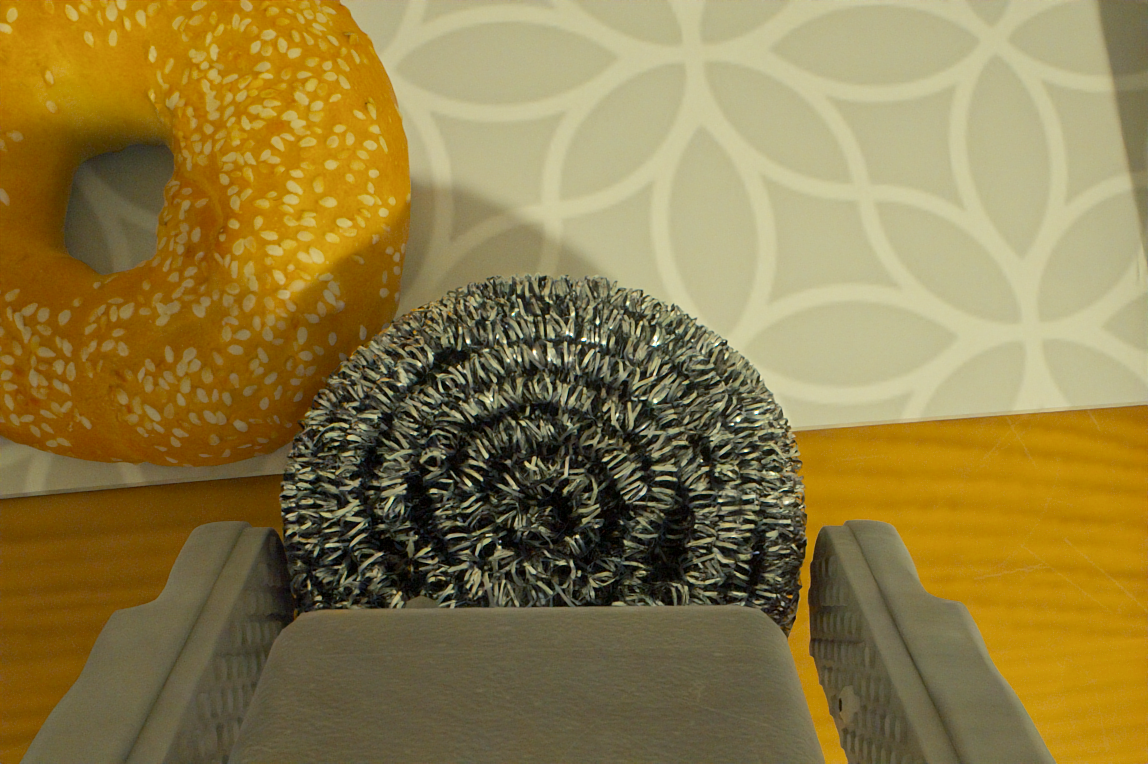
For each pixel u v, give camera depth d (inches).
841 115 8.71
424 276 8.39
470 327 6.85
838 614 6.73
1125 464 8.93
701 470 6.47
